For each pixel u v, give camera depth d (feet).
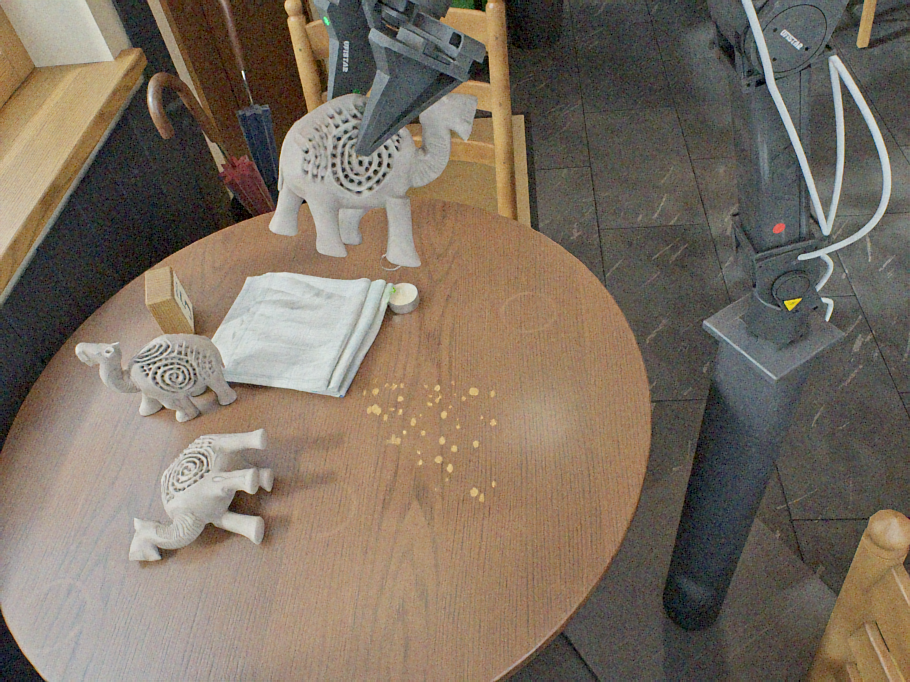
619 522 2.266
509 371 2.704
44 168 3.352
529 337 2.804
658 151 7.569
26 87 3.904
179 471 2.389
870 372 5.492
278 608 2.199
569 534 2.257
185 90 3.933
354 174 1.718
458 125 1.686
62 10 3.813
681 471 5.068
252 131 4.906
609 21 9.513
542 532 2.271
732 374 2.712
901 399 5.315
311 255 3.257
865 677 2.076
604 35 9.286
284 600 2.213
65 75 3.949
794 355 2.557
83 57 4.003
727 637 4.318
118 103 3.826
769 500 4.902
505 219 3.279
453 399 2.646
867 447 5.085
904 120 7.478
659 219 6.874
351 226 1.778
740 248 2.416
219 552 2.342
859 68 8.187
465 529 2.305
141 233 4.137
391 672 2.042
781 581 4.500
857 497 4.851
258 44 6.228
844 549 4.631
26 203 3.180
